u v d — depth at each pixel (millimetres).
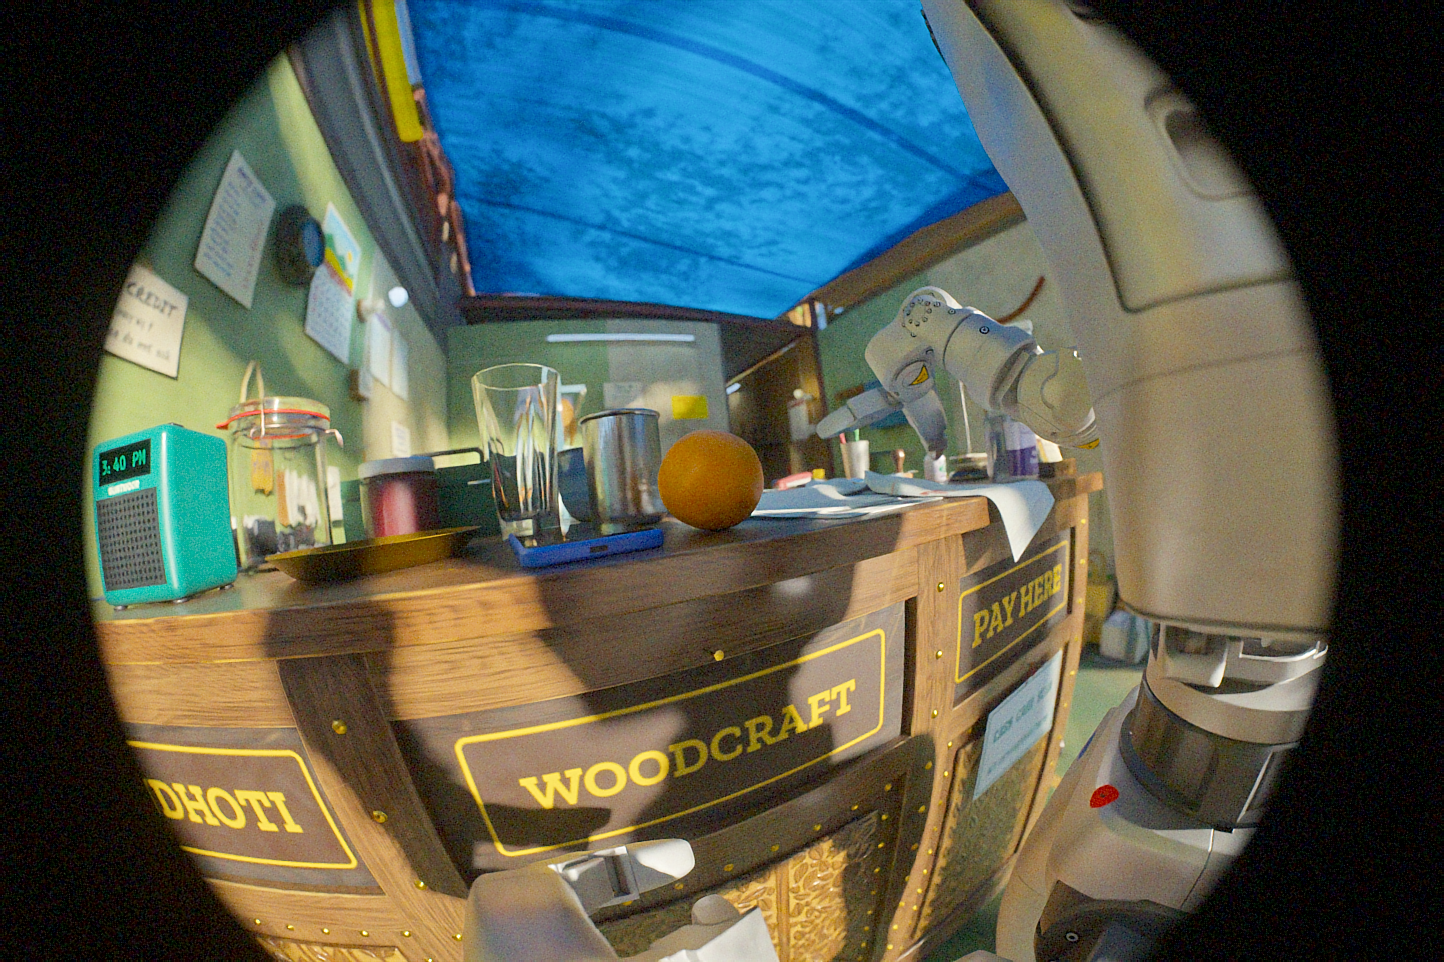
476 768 173
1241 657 57
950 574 298
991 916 440
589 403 2870
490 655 171
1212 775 51
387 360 1343
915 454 2788
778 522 270
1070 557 437
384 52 699
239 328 451
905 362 312
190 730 96
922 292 291
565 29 786
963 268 2088
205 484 139
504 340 2604
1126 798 76
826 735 263
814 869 259
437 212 1969
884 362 324
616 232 2535
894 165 1491
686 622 210
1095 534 1613
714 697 227
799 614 238
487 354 2561
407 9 528
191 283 285
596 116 1313
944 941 423
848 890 279
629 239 2621
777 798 247
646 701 211
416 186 2192
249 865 97
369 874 138
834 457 3669
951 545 297
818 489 402
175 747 87
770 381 4501
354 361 1046
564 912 72
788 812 241
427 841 150
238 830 99
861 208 1960
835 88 1052
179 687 92
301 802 126
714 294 3431
